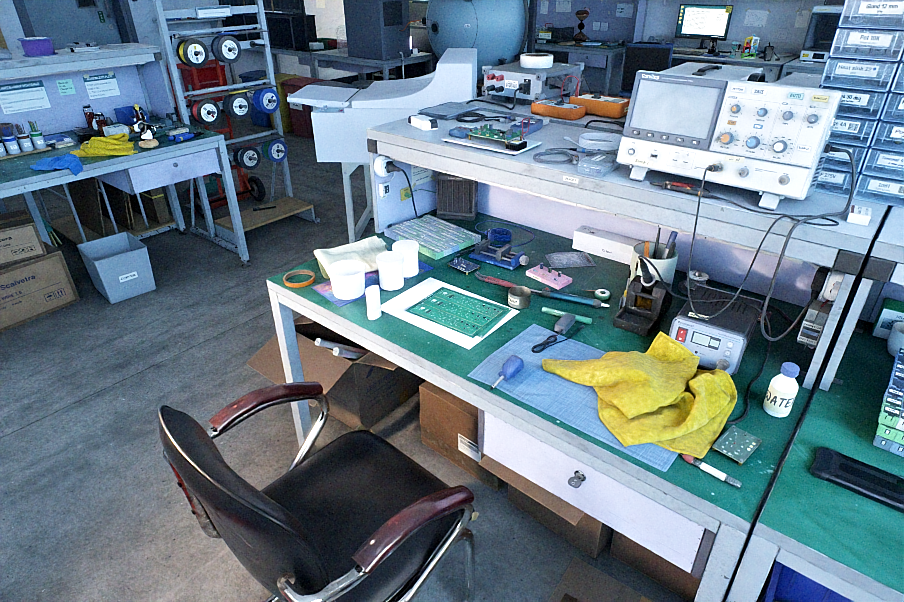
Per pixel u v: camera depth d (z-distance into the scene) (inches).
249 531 36.69
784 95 41.29
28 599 64.42
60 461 82.42
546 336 52.70
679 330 48.02
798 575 57.58
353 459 59.04
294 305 61.19
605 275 63.01
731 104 43.58
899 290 51.23
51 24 230.33
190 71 261.12
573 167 53.40
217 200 162.74
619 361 46.17
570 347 51.14
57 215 164.58
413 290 60.41
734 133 43.84
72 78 121.93
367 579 47.75
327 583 40.19
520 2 193.36
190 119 267.21
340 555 49.77
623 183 49.40
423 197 77.74
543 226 73.46
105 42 246.61
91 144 108.05
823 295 44.30
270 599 62.72
